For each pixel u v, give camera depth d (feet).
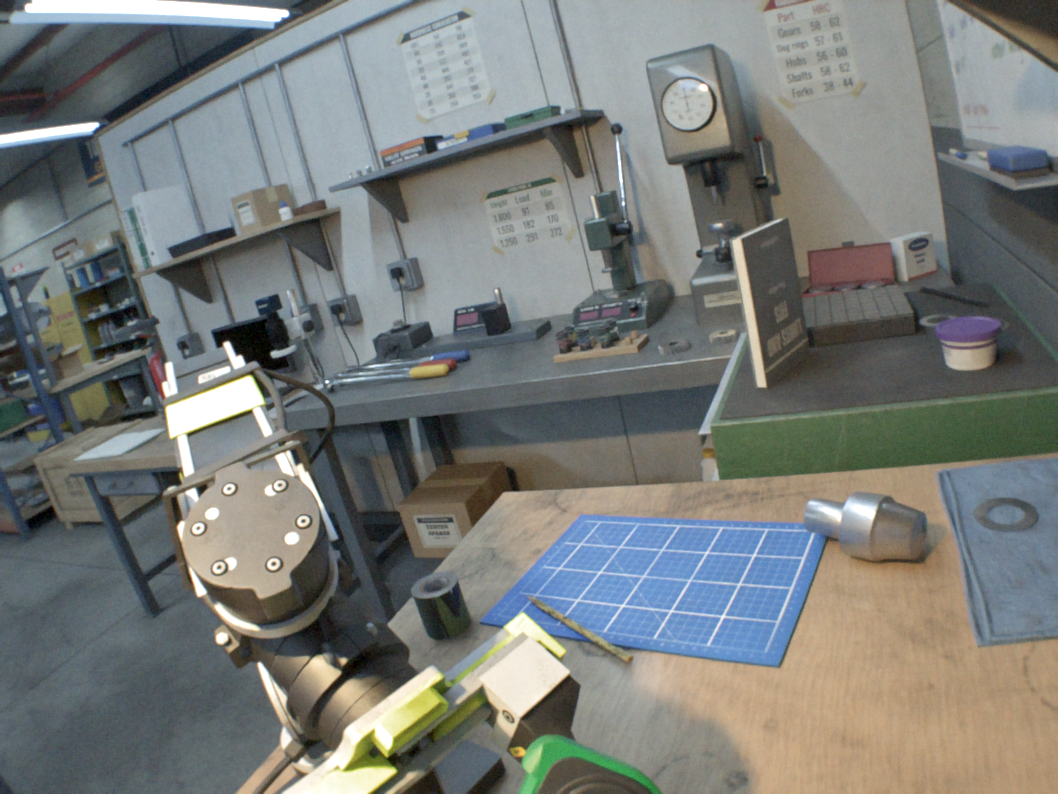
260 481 1.033
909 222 6.101
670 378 5.071
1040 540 1.858
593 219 6.345
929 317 3.511
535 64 6.931
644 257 7.232
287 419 6.709
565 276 7.643
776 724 1.576
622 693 1.833
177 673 7.887
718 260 5.534
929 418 2.597
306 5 18.184
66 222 25.181
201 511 0.990
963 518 2.094
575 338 5.940
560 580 2.439
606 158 7.014
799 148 6.267
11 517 14.863
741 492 2.715
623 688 1.851
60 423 27.284
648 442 7.959
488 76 7.161
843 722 1.515
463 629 2.300
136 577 9.320
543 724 1.062
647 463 8.057
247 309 9.610
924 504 2.262
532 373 5.707
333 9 7.529
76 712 7.414
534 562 2.623
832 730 1.503
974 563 1.865
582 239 7.423
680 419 7.711
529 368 5.882
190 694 7.405
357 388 6.830
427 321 7.732
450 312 8.357
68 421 27.588
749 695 1.695
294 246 8.253
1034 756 1.227
